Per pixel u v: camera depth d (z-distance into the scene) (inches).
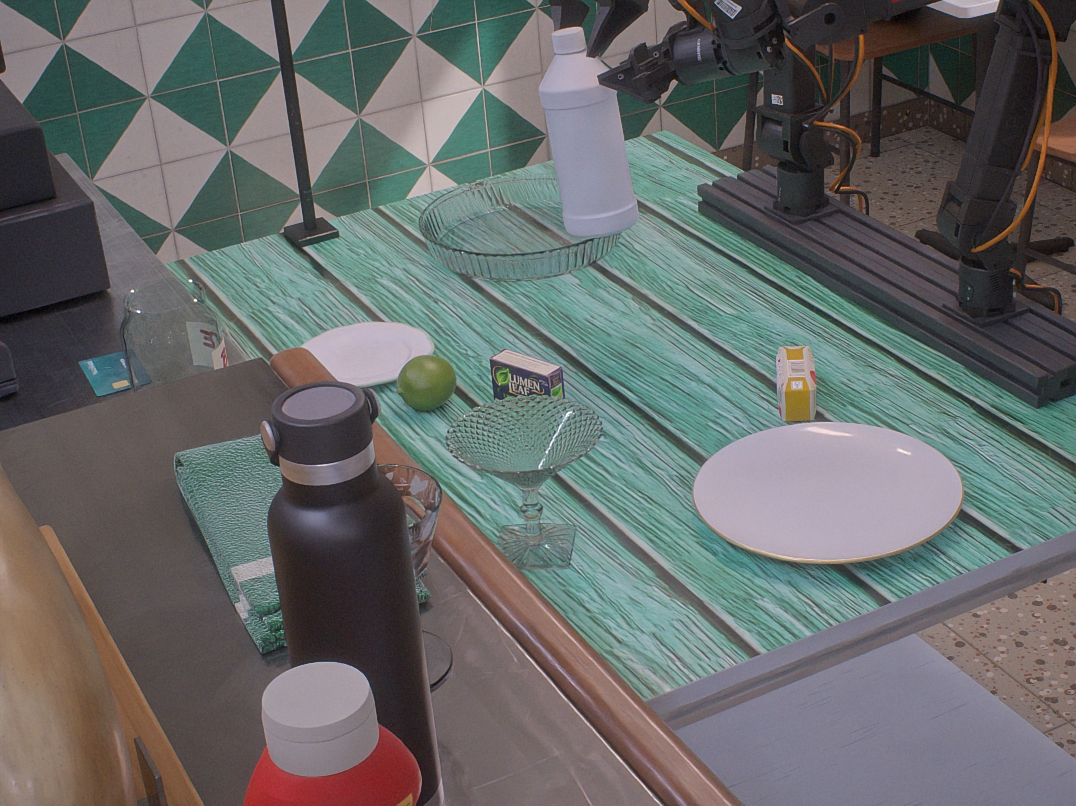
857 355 86.92
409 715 41.08
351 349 90.96
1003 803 89.67
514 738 45.19
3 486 41.13
